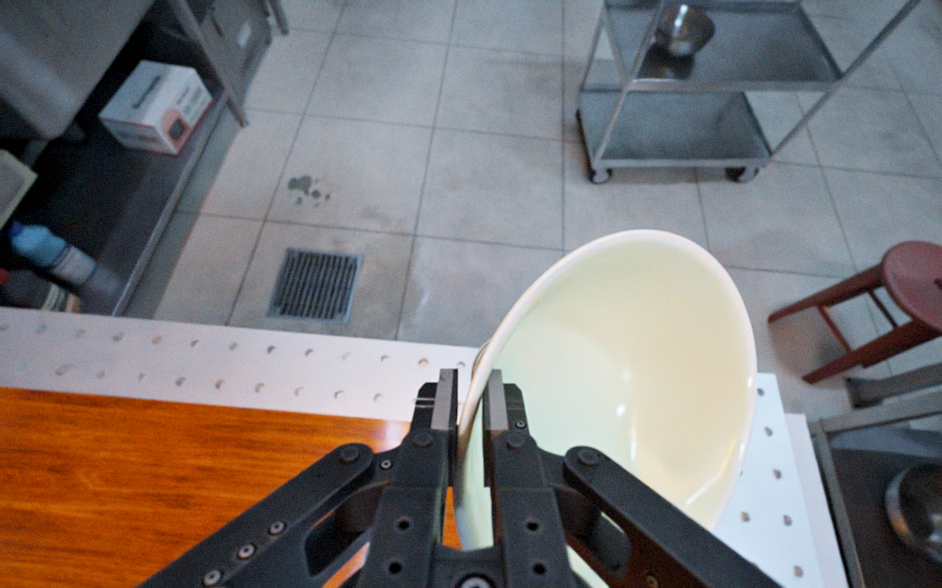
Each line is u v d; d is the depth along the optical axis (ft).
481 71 6.961
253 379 1.762
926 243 4.019
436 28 7.381
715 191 6.103
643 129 5.870
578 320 0.703
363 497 0.348
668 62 4.717
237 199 5.649
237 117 6.029
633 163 5.573
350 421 1.705
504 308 5.153
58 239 3.996
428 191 5.857
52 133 3.575
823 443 3.964
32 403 1.677
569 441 0.736
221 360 1.789
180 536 1.510
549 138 6.393
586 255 0.489
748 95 7.022
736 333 0.660
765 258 5.648
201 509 1.549
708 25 4.694
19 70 3.258
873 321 5.319
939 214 6.119
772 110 6.893
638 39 4.866
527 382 0.681
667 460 0.731
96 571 1.454
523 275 5.362
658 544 0.284
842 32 7.898
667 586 0.285
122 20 4.099
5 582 1.429
